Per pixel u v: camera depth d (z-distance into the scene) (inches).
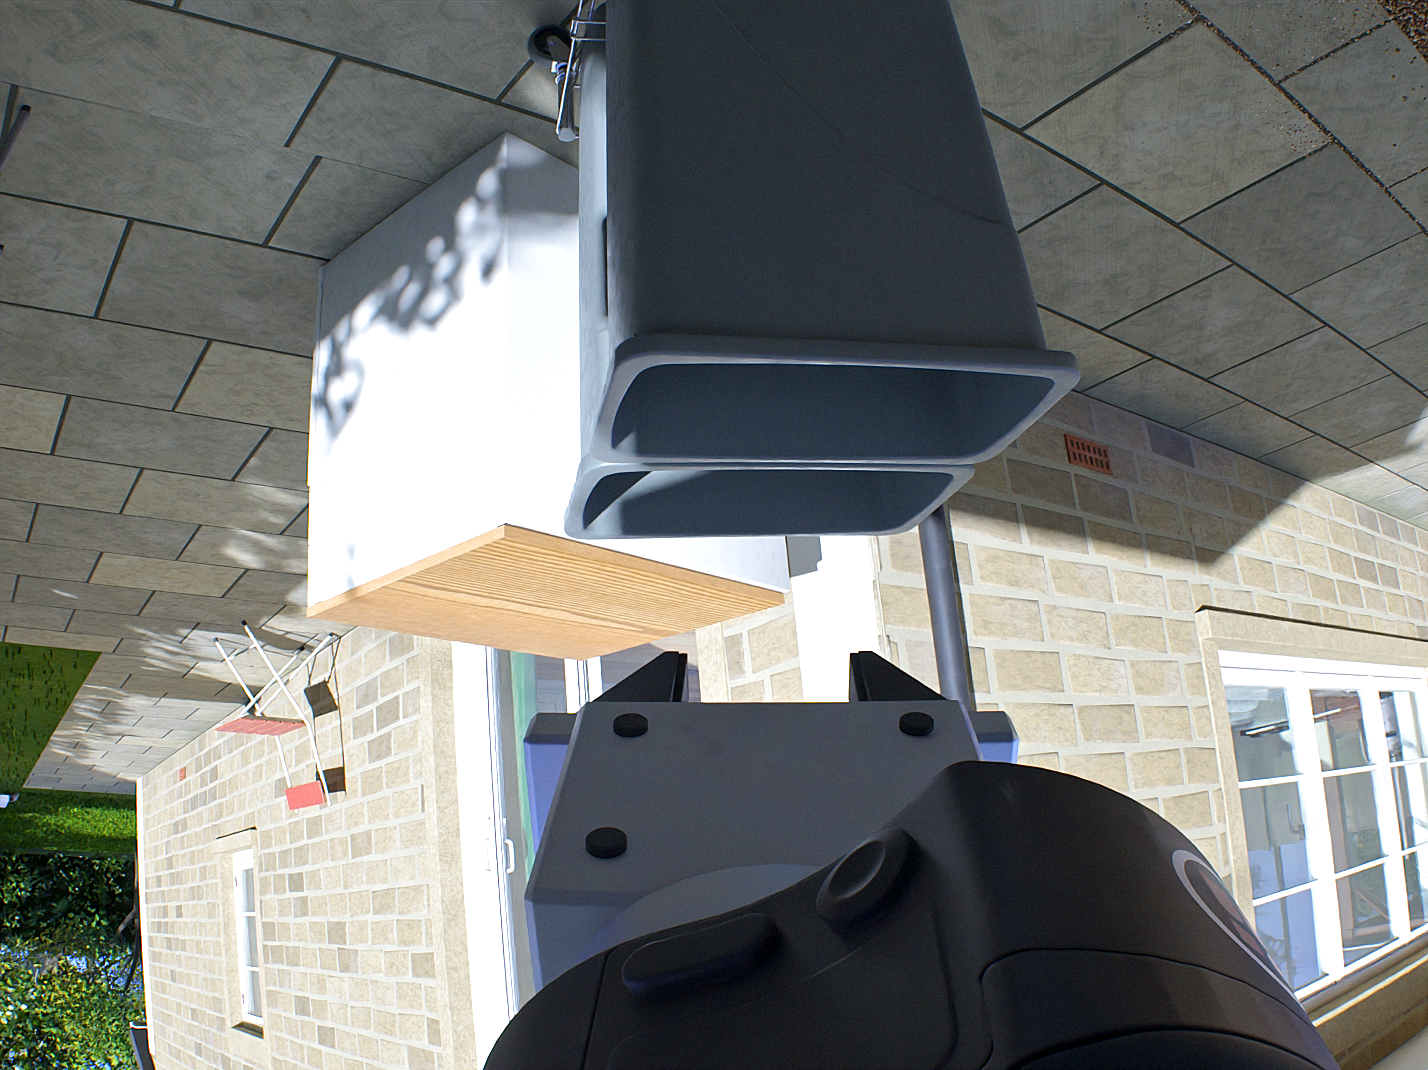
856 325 46.17
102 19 62.92
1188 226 101.73
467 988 169.17
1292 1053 3.17
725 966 4.45
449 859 174.12
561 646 103.21
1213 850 130.43
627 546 81.00
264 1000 246.73
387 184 86.05
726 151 47.66
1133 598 132.86
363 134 79.60
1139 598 133.75
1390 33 74.14
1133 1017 3.10
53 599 178.64
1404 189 95.40
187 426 122.49
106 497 138.95
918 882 4.22
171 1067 340.14
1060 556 125.56
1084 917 3.62
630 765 7.36
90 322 98.07
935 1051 3.33
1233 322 121.87
